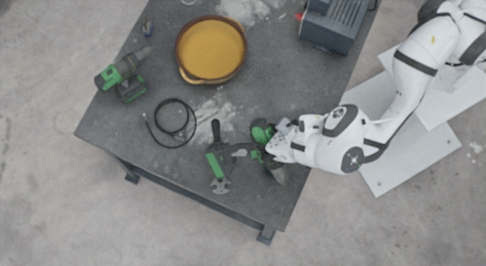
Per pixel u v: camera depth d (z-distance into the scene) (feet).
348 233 8.219
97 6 9.365
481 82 6.467
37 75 8.997
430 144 8.572
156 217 8.306
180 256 8.135
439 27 4.182
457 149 8.587
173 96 6.219
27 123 8.752
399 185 8.426
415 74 4.221
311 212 8.317
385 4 9.348
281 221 5.806
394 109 4.512
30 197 8.397
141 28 6.472
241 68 6.313
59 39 9.188
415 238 8.184
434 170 8.490
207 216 8.309
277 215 5.825
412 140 8.593
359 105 8.767
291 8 6.537
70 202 8.374
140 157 6.016
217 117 6.144
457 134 8.660
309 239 8.198
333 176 8.476
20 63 9.066
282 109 6.167
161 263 8.105
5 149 8.626
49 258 8.121
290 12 6.522
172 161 6.001
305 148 4.428
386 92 8.830
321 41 6.247
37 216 8.310
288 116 6.143
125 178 8.463
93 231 8.244
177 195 8.404
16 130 8.719
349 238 8.197
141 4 9.366
